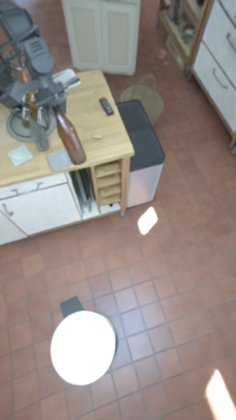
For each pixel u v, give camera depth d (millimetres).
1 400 1560
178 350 1676
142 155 1567
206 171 2281
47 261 1911
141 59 2914
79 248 1958
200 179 2244
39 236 1993
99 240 1987
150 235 2013
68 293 1816
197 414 1544
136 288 1839
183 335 1715
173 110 2588
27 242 1971
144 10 3306
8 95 636
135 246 1972
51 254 1934
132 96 2214
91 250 1952
